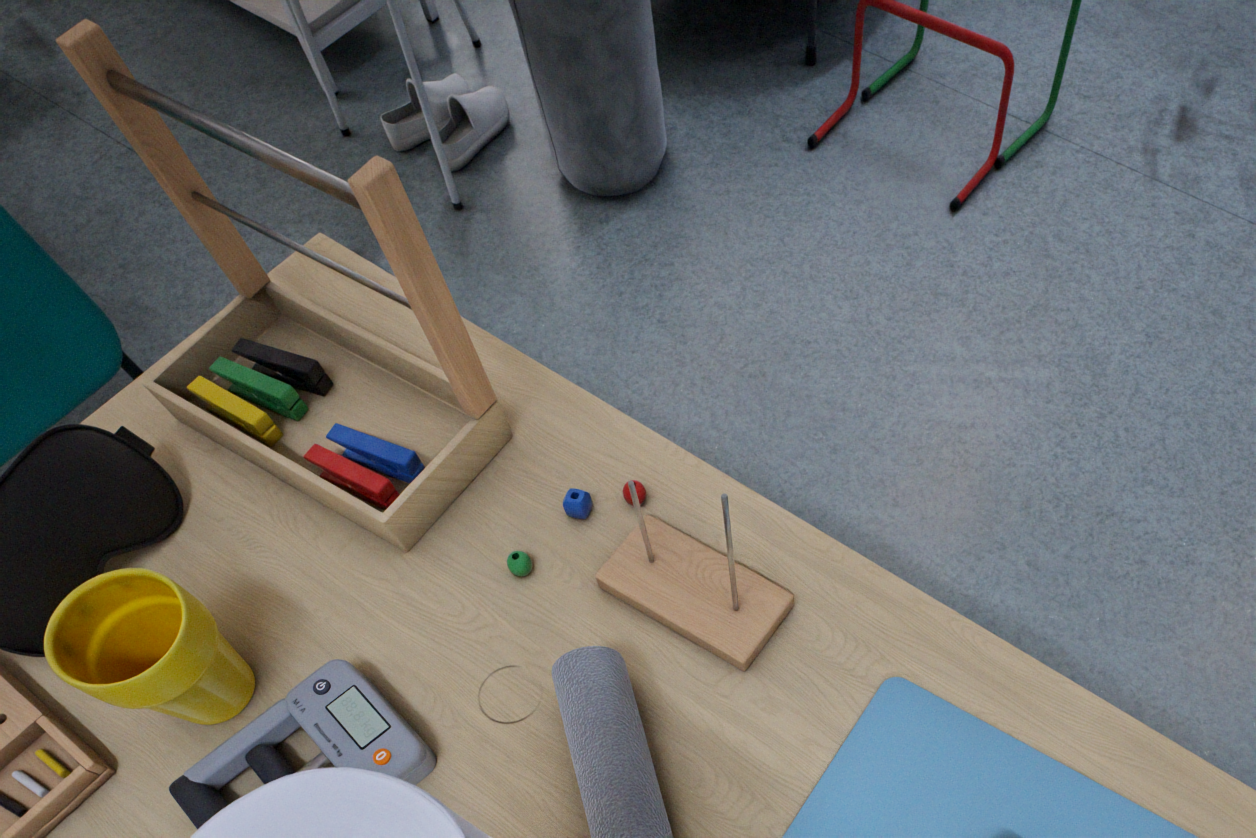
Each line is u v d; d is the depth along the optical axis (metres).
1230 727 1.387
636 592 0.602
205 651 0.524
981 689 0.594
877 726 0.583
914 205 1.802
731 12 2.028
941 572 1.491
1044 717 0.587
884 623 0.613
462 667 0.603
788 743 0.581
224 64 1.978
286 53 1.990
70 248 1.778
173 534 0.643
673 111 1.909
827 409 1.616
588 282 1.733
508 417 0.679
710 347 1.671
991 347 1.666
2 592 0.562
